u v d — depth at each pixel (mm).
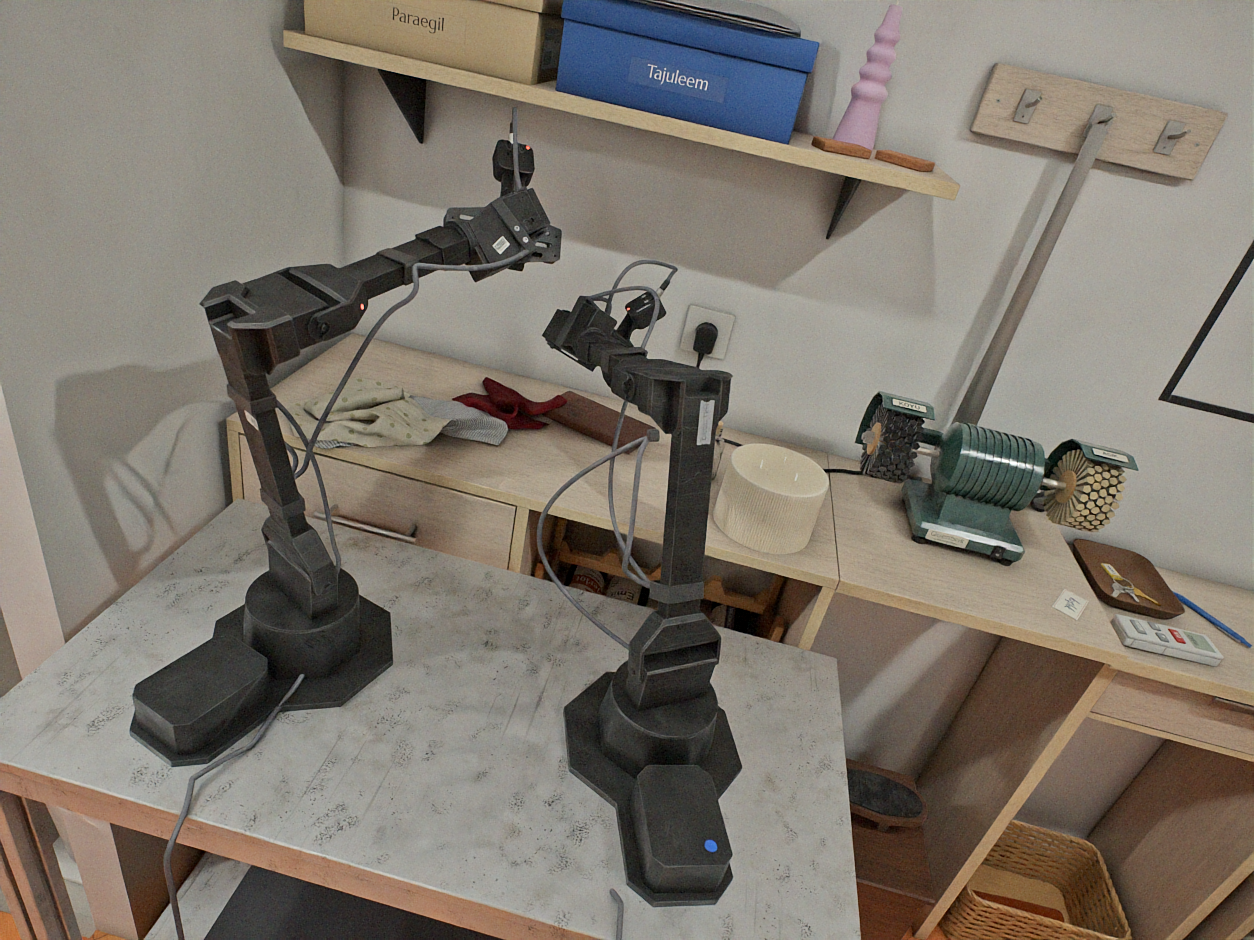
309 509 1220
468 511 1166
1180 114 1084
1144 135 1103
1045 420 1346
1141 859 1600
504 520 1162
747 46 979
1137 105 1088
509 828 799
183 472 1130
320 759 826
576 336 993
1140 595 1328
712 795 814
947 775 1651
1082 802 1748
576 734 905
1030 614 1122
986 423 1367
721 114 1025
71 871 1413
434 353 1497
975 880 1750
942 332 1305
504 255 854
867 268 1277
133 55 854
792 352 1368
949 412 1369
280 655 873
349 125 1317
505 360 1477
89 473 949
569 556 1475
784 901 788
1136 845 1625
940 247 1242
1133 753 1656
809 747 966
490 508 1156
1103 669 1216
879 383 1367
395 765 837
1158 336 1247
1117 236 1189
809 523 1126
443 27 1037
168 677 813
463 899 732
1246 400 1270
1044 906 1665
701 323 1364
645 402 775
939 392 1355
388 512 1194
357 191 1370
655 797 799
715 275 1328
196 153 989
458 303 1438
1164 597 1328
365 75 1273
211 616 966
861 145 1100
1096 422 1331
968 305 1277
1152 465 1350
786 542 1125
